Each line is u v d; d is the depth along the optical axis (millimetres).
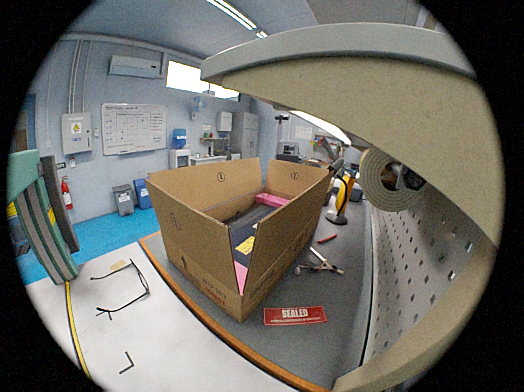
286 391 143
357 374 113
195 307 301
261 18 1462
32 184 152
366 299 320
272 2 1132
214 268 253
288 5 1154
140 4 856
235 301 256
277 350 222
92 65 1210
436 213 149
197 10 1233
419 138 53
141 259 408
